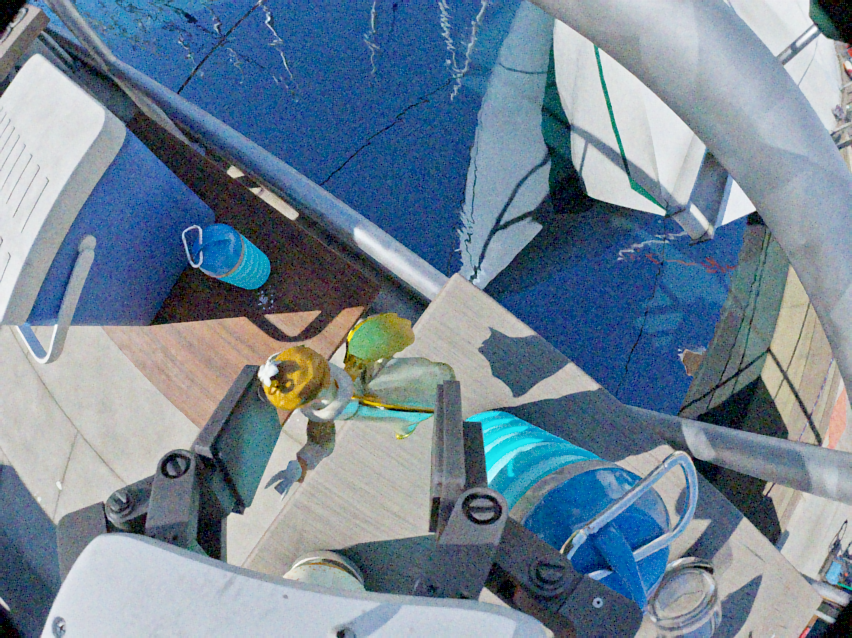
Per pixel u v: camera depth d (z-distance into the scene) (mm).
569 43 1312
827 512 1391
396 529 275
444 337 287
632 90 780
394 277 1050
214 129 516
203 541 81
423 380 189
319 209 533
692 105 68
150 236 457
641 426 302
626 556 92
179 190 464
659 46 60
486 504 78
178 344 607
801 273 78
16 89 229
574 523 108
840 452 146
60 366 954
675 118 749
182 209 495
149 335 600
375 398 126
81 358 971
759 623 328
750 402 2110
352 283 648
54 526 889
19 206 235
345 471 273
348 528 271
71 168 248
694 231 674
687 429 347
